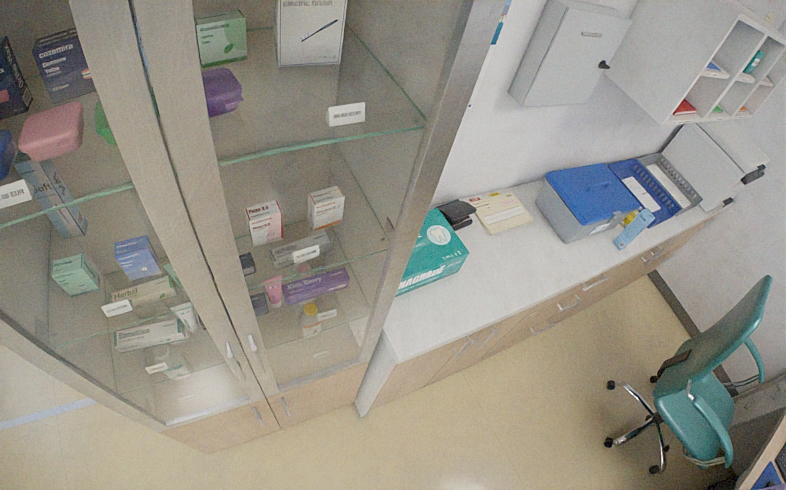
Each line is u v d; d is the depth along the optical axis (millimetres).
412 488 1625
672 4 815
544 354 2131
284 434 1663
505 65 946
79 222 611
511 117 1144
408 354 1047
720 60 958
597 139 1497
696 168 1710
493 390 1962
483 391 1950
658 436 1806
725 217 1996
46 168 496
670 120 993
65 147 368
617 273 1736
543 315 1650
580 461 1804
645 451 1877
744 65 900
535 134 1276
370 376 1364
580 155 1549
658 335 2353
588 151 1551
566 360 2132
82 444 1411
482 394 1940
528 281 1258
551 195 1373
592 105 1270
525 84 966
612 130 1488
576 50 890
